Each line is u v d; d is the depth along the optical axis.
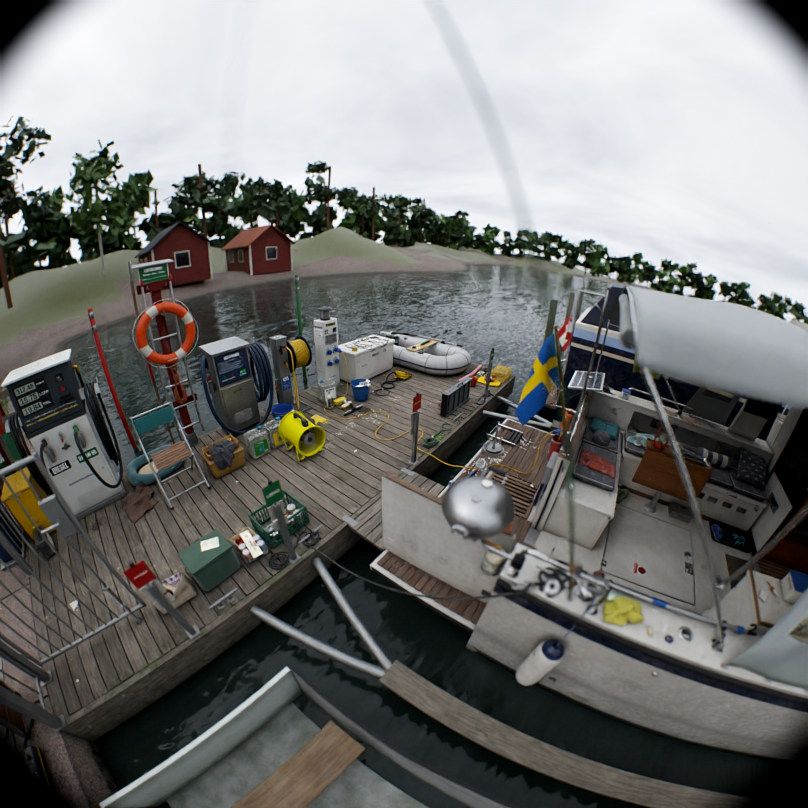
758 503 1.910
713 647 0.756
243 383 3.418
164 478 2.728
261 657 1.735
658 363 0.803
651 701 0.961
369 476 3.081
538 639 1.335
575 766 0.871
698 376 0.740
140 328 2.333
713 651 0.742
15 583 1.138
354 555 2.709
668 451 2.342
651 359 0.809
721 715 0.654
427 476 3.606
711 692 0.691
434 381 5.235
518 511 2.705
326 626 2.052
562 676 1.355
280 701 1.353
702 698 0.730
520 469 3.239
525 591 1.211
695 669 0.722
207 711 1.261
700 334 0.757
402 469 3.198
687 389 3.173
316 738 1.082
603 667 1.104
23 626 0.905
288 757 1.104
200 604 1.660
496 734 1.134
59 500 0.978
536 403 2.186
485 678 1.706
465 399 4.637
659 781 0.610
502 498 1.324
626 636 0.949
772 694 0.434
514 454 3.482
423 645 1.961
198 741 0.834
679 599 1.662
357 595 2.335
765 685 0.482
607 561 2.116
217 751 0.941
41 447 1.511
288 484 2.889
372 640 1.709
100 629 1.167
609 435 2.892
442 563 1.941
